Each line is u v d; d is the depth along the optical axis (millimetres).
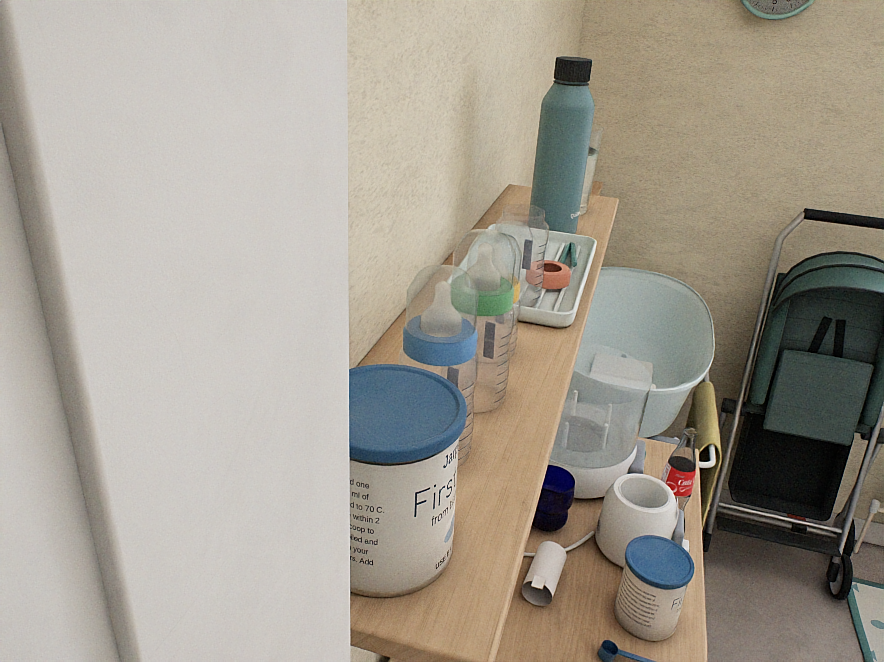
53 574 129
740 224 2254
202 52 133
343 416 235
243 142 151
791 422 2194
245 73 147
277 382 186
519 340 827
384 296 805
